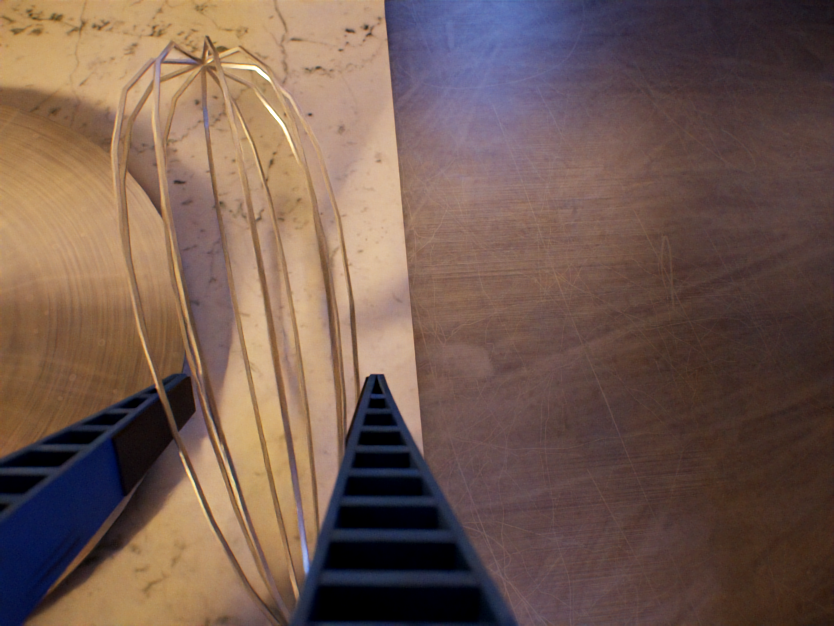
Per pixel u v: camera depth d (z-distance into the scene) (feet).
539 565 0.544
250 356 0.578
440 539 0.264
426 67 0.716
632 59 0.742
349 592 0.237
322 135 0.664
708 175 0.695
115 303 0.553
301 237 0.622
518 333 0.615
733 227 0.675
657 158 0.697
